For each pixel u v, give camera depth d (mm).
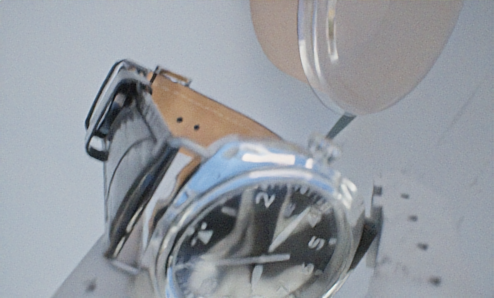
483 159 302
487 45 348
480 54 348
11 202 212
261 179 71
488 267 256
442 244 81
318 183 74
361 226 87
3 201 209
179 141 70
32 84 196
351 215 80
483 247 262
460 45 362
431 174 307
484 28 354
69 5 192
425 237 83
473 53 352
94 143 227
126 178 75
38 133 206
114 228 74
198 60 247
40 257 234
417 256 78
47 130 208
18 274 230
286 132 321
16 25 182
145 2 213
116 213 73
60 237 237
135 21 214
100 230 251
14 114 196
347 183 80
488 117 319
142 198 72
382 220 93
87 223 244
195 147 71
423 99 354
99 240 90
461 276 72
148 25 219
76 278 79
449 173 303
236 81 271
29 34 187
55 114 208
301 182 73
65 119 212
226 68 262
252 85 281
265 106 296
